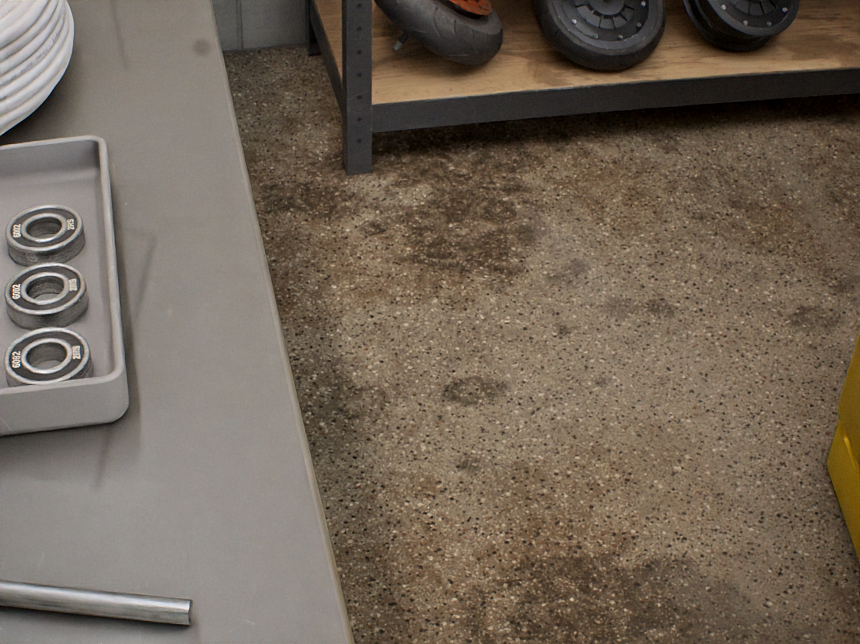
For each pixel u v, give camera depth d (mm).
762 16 2284
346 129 2203
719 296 2041
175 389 527
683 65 2304
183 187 626
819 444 1812
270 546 470
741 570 1649
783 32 2408
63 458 498
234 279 577
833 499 1737
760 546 1678
